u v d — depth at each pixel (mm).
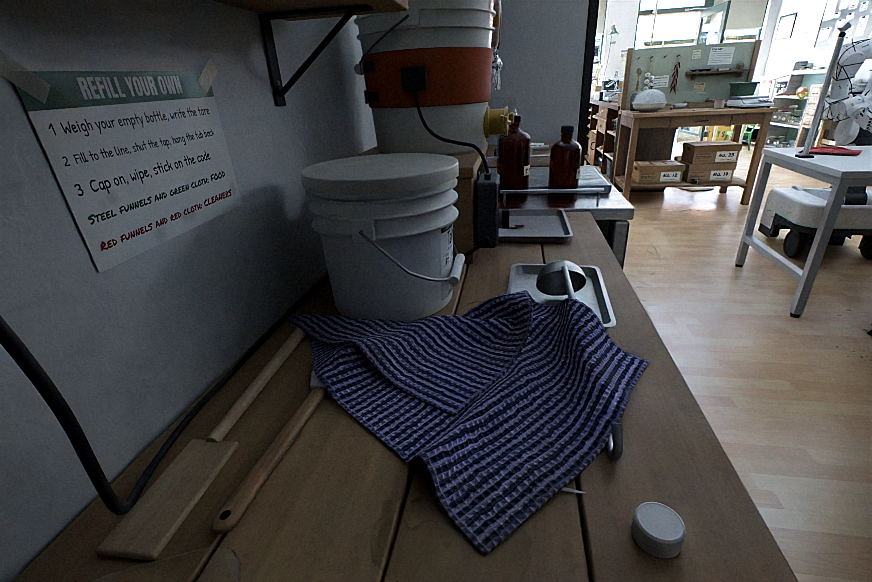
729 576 272
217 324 501
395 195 506
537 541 299
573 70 2103
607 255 773
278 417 428
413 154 652
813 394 1699
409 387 450
